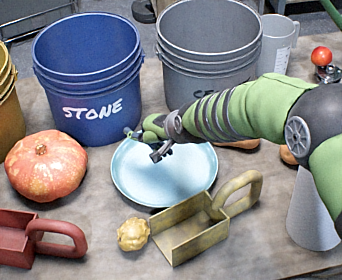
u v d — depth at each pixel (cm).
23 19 273.1
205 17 130.0
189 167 117.2
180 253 97.6
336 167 48.2
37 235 102.9
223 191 99.9
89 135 120.4
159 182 114.5
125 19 120.2
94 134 120.2
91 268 100.6
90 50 130.1
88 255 102.7
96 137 121.0
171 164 118.0
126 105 118.5
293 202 98.6
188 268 100.0
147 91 137.0
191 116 81.5
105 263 101.3
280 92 58.4
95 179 116.5
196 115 79.8
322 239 98.1
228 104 69.5
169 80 122.3
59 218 109.3
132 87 117.3
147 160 119.2
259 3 256.4
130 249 99.4
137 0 306.4
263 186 113.5
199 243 99.3
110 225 107.7
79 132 120.1
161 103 133.5
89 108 113.7
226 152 120.9
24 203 112.3
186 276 98.8
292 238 103.4
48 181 106.1
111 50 129.4
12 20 270.3
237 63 113.4
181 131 87.0
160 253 102.6
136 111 124.2
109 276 99.3
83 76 106.1
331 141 49.0
